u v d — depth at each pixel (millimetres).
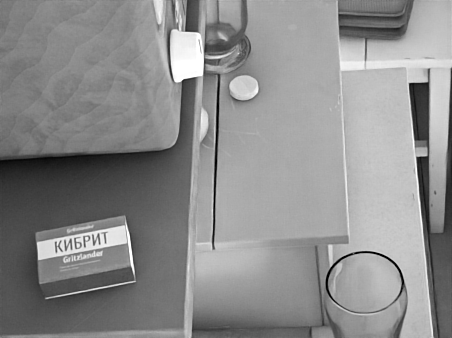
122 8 694
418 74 1997
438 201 2223
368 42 1982
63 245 743
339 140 1267
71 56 723
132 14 698
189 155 800
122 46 716
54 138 776
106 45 716
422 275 1340
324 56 1344
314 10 1391
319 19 1381
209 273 1246
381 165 1442
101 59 724
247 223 1213
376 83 1524
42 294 743
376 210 1402
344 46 1983
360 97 1513
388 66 1961
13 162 812
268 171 1251
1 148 784
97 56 723
